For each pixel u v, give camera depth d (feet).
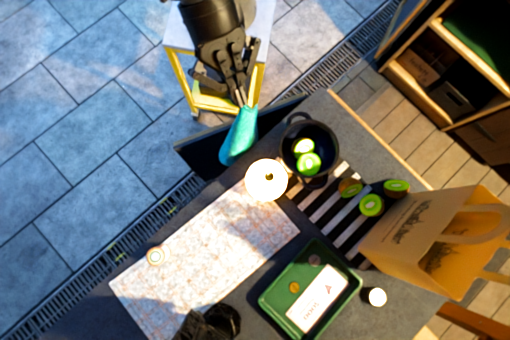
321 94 2.324
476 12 4.133
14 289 4.705
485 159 5.152
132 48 5.519
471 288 4.958
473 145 5.135
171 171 5.140
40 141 5.142
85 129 5.211
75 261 4.815
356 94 5.536
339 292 2.050
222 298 2.028
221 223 2.104
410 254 1.511
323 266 2.080
